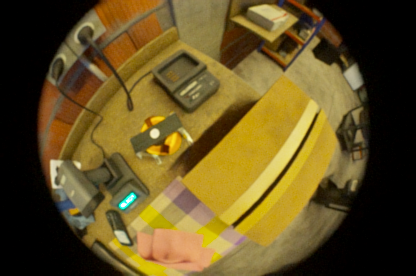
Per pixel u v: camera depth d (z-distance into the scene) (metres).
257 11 0.442
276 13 0.454
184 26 0.377
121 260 0.220
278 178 0.294
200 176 0.172
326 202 0.817
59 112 0.210
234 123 0.328
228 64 1.108
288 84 0.203
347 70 1.243
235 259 0.904
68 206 0.149
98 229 0.249
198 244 0.257
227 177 0.169
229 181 0.167
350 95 1.364
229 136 0.184
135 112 0.333
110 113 0.333
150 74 0.358
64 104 0.217
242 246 0.949
